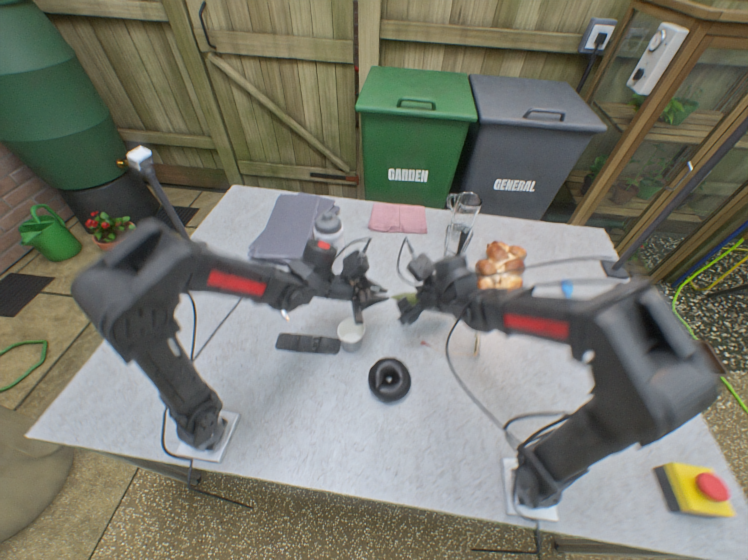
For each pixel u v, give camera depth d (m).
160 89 1.828
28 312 1.547
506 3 1.387
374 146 1.307
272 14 1.451
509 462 0.570
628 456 0.599
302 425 0.611
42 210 1.862
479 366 0.710
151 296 0.315
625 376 0.272
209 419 0.501
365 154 1.343
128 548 0.992
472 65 1.574
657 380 0.271
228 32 1.503
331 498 1.100
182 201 2.191
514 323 0.417
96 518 1.037
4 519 0.939
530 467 0.466
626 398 0.277
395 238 0.988
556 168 1.296
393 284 0.861
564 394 0.675
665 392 0.263
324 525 1.050
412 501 0.538
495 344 0.750
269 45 1.525
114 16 1.539
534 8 1.388
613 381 0.284
